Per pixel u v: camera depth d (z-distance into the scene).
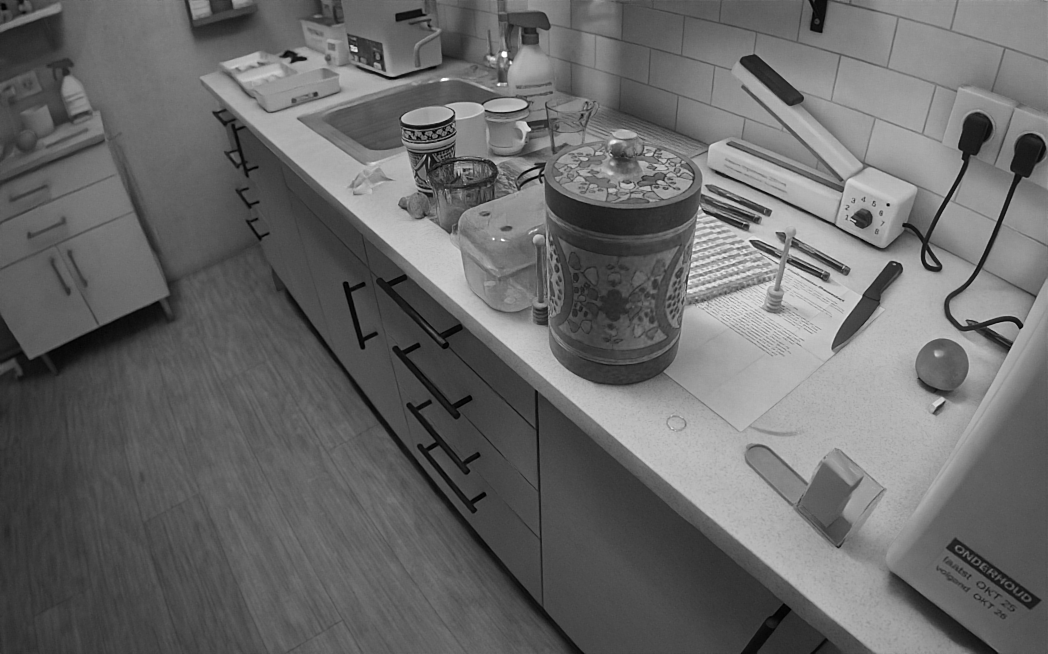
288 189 1.372
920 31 0.647
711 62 0.947
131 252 1.880
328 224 1.183
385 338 1.179
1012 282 0.678
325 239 1.256
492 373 0.799
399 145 1.426
